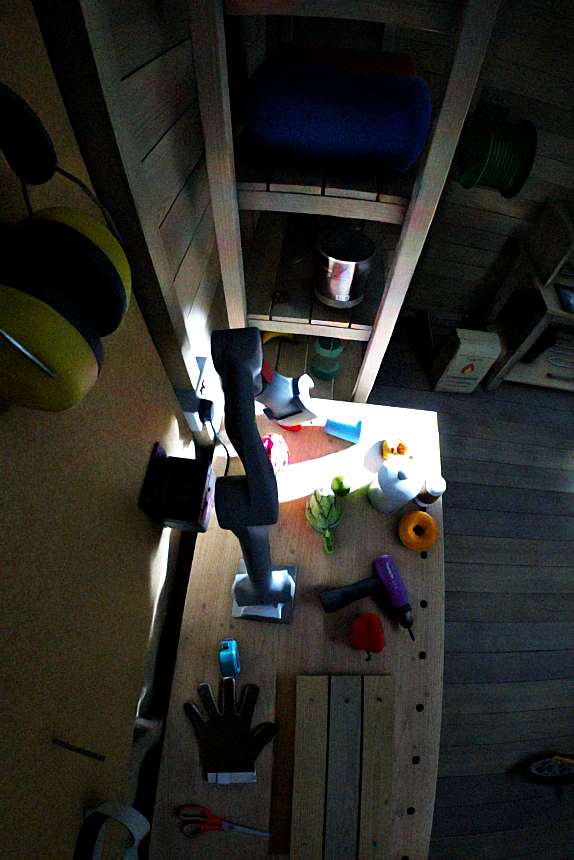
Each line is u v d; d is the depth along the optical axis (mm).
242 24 627
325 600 794
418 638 796
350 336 1038
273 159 712
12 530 247
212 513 925
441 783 1288
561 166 1373
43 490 284
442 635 797
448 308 2354
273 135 611
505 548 1762
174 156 575
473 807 1227
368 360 1054
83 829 271
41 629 283
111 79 281
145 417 488
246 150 734
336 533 906
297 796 618
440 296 2275
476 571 1715
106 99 285
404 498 823
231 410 453
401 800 635
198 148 679
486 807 1222
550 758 1258
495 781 1274
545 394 2191
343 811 602
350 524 916
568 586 1664
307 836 578
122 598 456
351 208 690
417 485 836
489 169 1207
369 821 591
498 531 1802
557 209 1416
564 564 1716
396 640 795
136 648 509
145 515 521
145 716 698
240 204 708
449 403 2140
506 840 1139
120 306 232
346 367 1423
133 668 498
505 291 1986
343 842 571
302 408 709
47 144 160
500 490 1902
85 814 329
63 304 178
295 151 649
